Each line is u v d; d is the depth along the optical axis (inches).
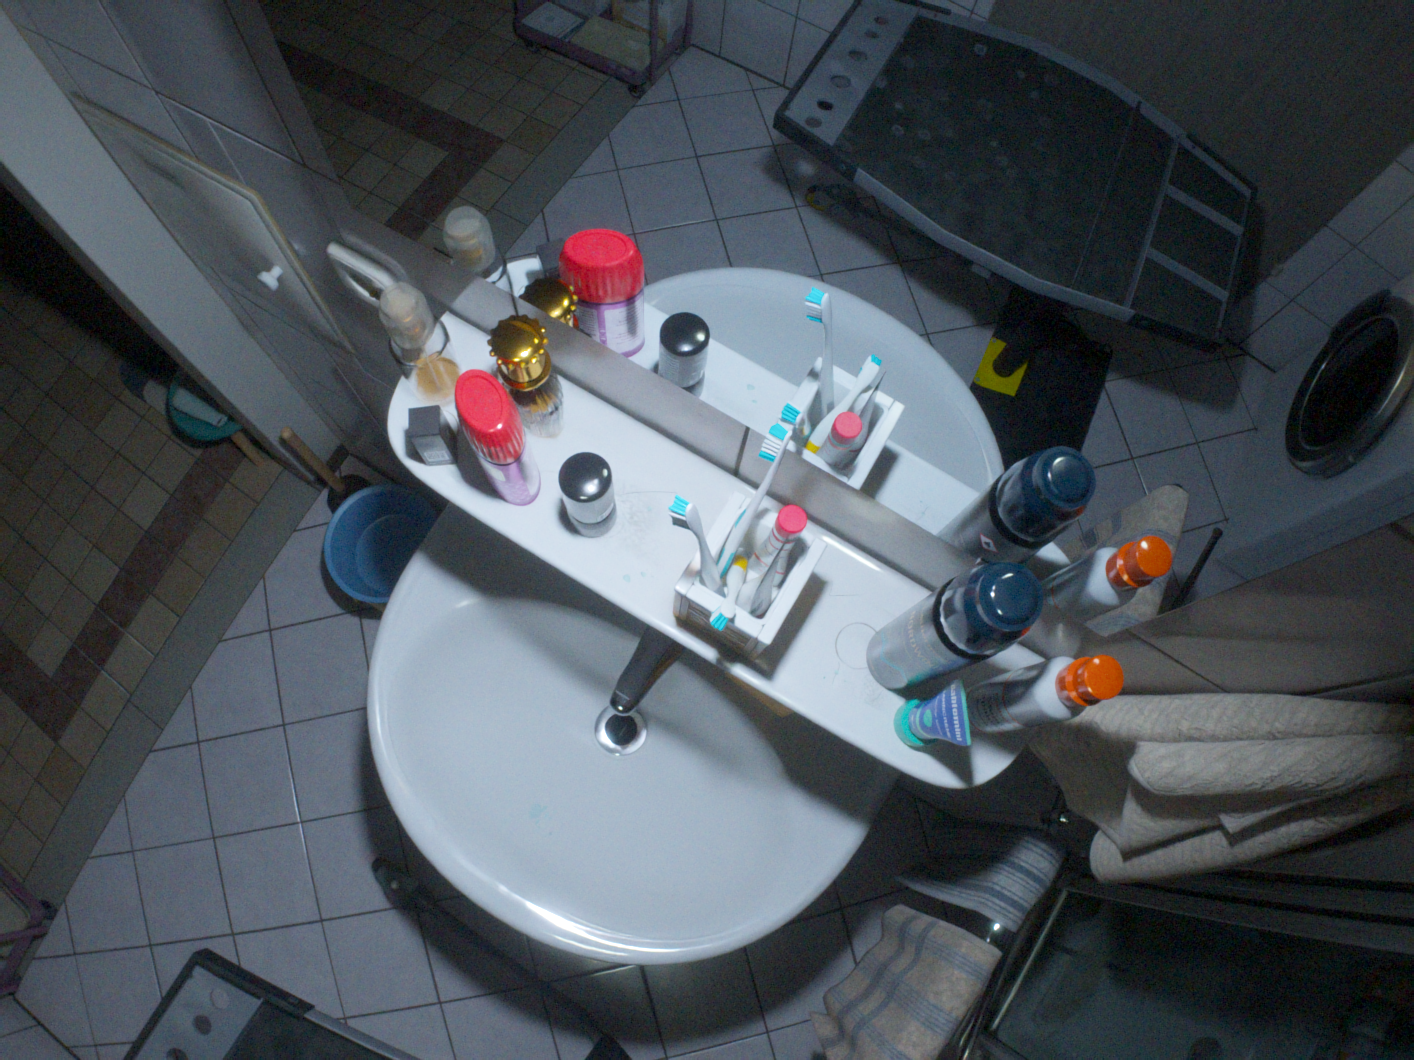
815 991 64.06
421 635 38.27
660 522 27.48
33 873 60.99
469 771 39.56
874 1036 36.72
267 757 66.09
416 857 64.91
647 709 42.89
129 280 40.63
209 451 73.07
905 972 39.47
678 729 42.44
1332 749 16.83
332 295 35.08
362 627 69.84
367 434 60.58
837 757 37.93
